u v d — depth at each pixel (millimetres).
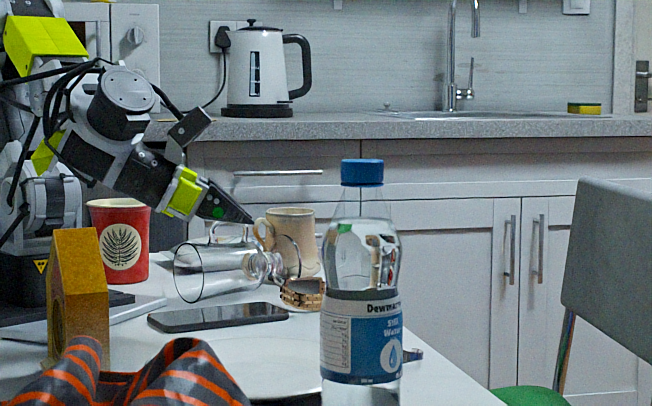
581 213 1674
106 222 1383
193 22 2864
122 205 1456
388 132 2378
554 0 3097
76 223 1196
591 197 1638
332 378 799
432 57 3030
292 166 2385
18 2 1180
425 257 2483
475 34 2765
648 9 3251
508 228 2515
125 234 1386
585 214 1656
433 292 2498
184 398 657
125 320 1188
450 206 2475
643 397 2651
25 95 1203
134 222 1390
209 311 1199
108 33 2420
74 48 1141
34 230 1177
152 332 1136
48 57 1114
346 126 2354
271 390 905
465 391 924
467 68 3059
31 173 1152
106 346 914
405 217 2452
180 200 1006
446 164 2469
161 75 2860
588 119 2507
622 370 2638
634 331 1418
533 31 3093
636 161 2582
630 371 2643
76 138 1038
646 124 2524
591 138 2539
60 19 1180
